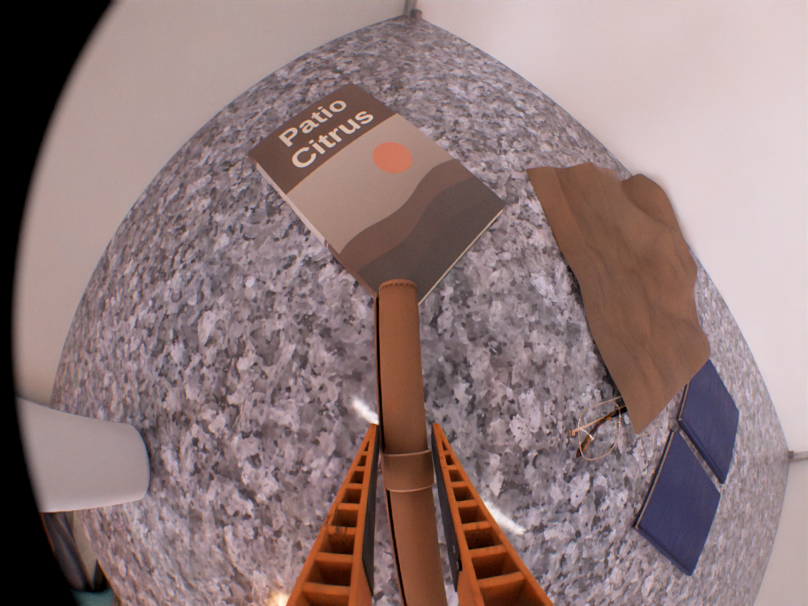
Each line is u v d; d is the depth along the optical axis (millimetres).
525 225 322
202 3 87
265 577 157
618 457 284
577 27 296
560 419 275
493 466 245
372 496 109
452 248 270
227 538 154
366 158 268
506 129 361
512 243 310
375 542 200
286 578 165
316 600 56
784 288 316
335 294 242
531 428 264
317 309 234
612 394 301
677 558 264
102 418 109
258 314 215
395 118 293
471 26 382
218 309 201
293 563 172
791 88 129
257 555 161
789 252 276
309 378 218
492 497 238
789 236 262
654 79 287
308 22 260
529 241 318
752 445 389
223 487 167
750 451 382
